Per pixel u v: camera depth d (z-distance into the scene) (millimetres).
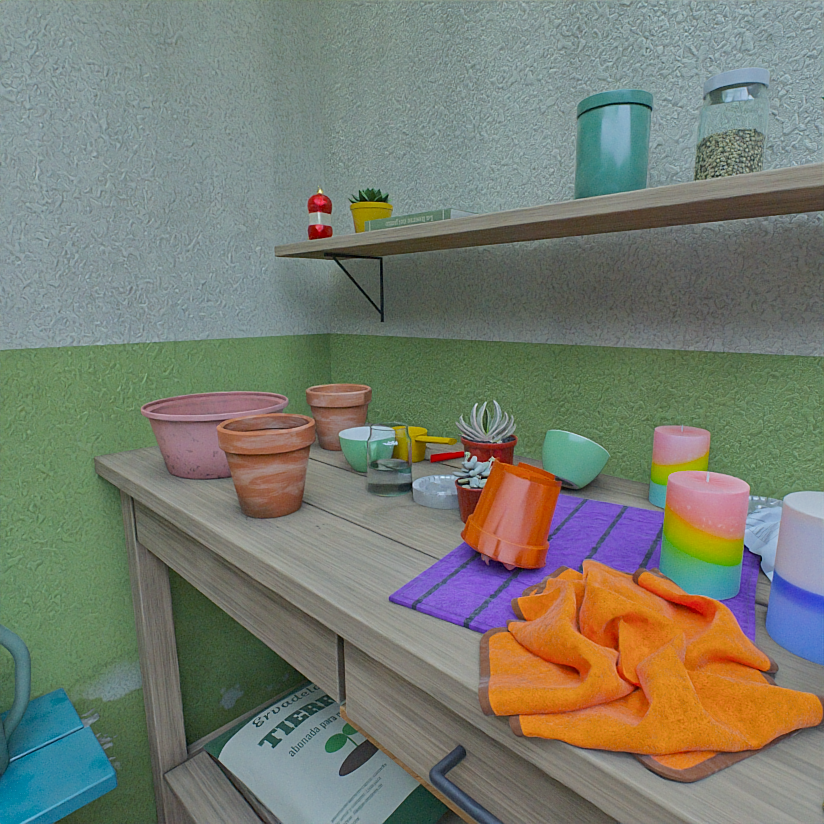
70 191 941
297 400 1318
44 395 953
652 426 827
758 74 588
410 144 1087
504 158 942
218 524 687
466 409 1081
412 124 1076
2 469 924
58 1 896
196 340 1127
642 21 758
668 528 511
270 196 1201
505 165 942
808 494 444
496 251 980
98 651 1071
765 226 691
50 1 889
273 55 1165
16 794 794
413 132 1077
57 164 923
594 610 399
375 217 1028
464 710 400
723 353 745
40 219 917
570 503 734
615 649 409
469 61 964
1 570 942
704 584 490
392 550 610
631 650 381
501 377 1011
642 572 494
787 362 695
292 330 1283
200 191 1094
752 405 729
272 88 1172
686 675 343
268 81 1164
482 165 975
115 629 1088
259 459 673
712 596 490
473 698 392
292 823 933
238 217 1156
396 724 506
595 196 700
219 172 1116
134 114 995
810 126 646
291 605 629
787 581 427
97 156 963
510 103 919
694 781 312
